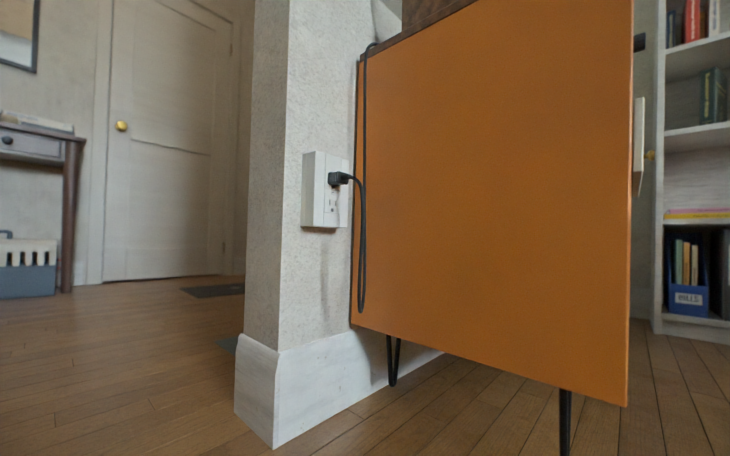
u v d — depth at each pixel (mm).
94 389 599
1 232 1403
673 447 478
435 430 502
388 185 512
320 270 519
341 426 506
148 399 572
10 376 642
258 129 524
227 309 1273
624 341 299
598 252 315
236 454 434
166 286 1776
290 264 473
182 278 2110
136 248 1932
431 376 705
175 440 461
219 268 2317
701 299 1041
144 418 511
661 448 475
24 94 1564
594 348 315
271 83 498
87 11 1740
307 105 494
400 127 498
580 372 322
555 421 538
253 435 476
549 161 348
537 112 359
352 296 563
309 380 493
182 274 2126
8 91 1523
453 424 520
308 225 470
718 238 1084
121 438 460
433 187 452
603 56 317
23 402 547
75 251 1714
